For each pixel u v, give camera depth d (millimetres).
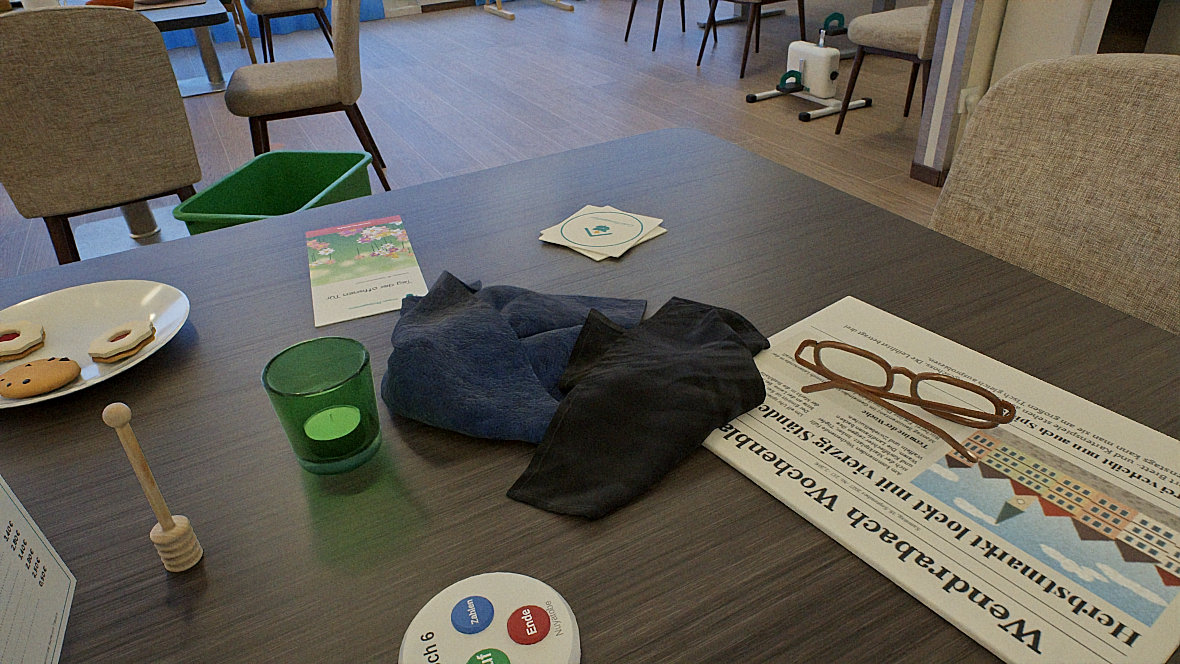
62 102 1782
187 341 641
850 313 610
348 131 3675
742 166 915
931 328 596
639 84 4112
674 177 897
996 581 387
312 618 398
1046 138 927
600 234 765
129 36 1785
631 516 446
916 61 2830
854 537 416
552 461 484
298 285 717
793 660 362
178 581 423
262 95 2557
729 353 537
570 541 432
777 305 638
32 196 1889
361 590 411
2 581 346
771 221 779
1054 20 2326
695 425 481
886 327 590
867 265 689
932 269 676
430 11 6448
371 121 3797
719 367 520
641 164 940
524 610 370
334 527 452
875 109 3515
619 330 590
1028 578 387
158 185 2011
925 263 686
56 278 758
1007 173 964
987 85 2596
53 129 1811
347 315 662
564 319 594
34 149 1824
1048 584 383
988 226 988
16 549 365
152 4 2346
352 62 2623
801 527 432
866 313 609
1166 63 827
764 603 390
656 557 419
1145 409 501
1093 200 894
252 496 478
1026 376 528
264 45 4839
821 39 3515
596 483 464
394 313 662
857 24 2963
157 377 598
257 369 599
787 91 3508
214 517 464
